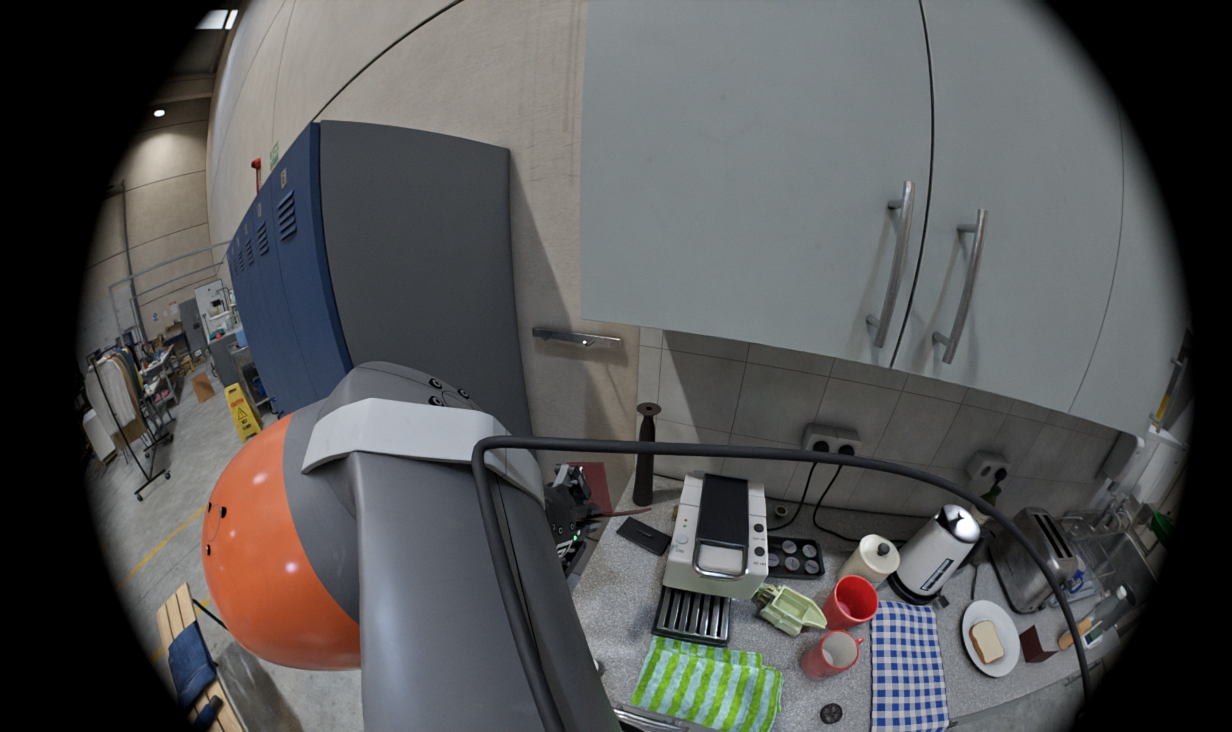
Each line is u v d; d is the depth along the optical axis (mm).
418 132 390
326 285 331
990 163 153
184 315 3419
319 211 283
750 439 759
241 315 805
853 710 286
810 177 247
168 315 2864
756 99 227
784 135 236
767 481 797
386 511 58
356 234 356
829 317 302
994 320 220
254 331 709
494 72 536
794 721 299
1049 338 184
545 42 475
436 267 539
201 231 3420
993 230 183
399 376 102
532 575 76
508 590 56
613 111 274
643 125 274
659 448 92
